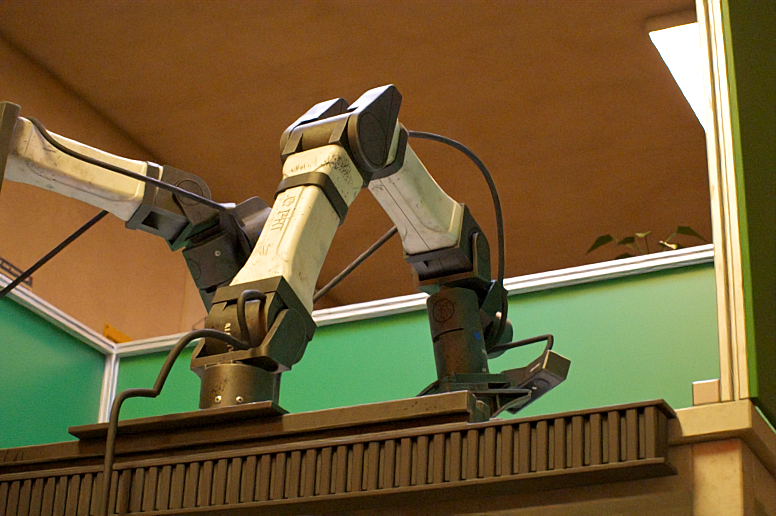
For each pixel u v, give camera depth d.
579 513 1.014
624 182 5.350
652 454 0.941
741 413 0.955
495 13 4.445
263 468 1.076
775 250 1.086
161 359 2.640
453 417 1.078
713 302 2.191
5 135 1.628
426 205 1.606
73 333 2.595
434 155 5.241
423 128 5.077
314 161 1.442
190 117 5.077
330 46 4.649
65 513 1.148
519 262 5.988
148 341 2.645
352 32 4.573
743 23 1.131
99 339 2.645
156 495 1.114
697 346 2.174
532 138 5.102
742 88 1.078
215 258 1.705
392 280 6.197
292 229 1.370
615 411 0.966
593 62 4.657
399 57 4.688
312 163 1.440
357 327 2.472
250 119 5.073
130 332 5.035
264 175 5.429
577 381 2.243
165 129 5.157
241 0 4.442
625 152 5.155
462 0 4.393
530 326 2.321
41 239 4.678
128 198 1.690
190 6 4.479
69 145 1.684
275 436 1.140
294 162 1.458
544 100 4.877
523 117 4.980
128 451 1.196
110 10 4.511
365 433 1.107
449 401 1.077
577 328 2.281
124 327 5.008
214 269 1.706
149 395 1.160
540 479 0.974
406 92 4.874
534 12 4.429
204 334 1.205
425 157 5.257
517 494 1.018
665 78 4.715
